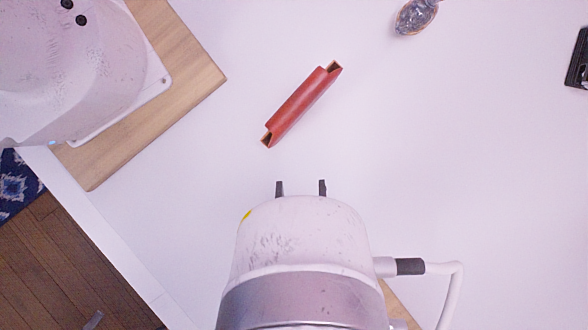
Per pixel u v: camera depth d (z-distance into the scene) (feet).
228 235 1.117
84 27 0.760
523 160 1.058
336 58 1.033
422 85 1.037
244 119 1.065
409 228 1.097
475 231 1.092
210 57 1.017
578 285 1.107
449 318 0.507
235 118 1.066
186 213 1.111
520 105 1.036
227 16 1.026
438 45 1.020
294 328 0.339
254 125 1.067
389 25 1.016
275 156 1.078
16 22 0.610
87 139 1.028
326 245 0.470
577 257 1.095
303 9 1.017
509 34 1.010
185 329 1.177
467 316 1.132
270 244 0.478
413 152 1.064
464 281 1.116
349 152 1.070
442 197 1.081
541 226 1.084
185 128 1.074
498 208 1.080
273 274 0.392
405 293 1.127
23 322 4.179
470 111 1.043
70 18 0.749
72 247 4.027
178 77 1.011
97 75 0.777
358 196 1.088
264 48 1.035
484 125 1.047
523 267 1.104
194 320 1.161
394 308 1.089
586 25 1.000
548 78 1.023
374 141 1.063
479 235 1.094
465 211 1.085
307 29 1.024
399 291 1.126
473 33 1.012
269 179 1.088
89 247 4.021
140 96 1.004
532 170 1.061
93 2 0.764
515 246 1.095
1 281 4.113
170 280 1.144
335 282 0.385
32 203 3.969
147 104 1.025
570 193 1.068
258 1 1.017
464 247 1.100
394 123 1.054
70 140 1.030
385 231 1.101
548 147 1.051
